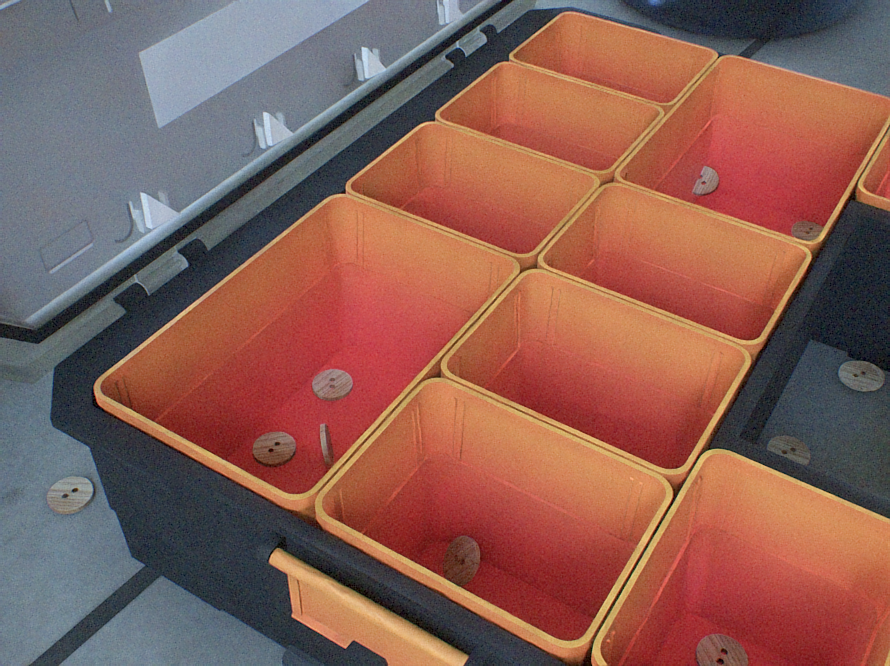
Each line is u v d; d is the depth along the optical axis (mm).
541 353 468
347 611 342
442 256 472
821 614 382
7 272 587
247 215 479
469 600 322
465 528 431
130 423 383
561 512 394
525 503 402
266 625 405
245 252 459
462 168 544
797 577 379
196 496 369
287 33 484
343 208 489
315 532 345
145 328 420
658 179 566
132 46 799
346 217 492
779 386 475
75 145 690
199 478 361
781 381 475
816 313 504
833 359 546
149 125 711
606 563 395
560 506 394
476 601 321
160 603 426
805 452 492
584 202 487
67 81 755
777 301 483
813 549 370
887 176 579
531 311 458
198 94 446
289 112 728
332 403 504
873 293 516
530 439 384
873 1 889
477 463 408
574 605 419
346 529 341
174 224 450
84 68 771
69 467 479
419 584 335
